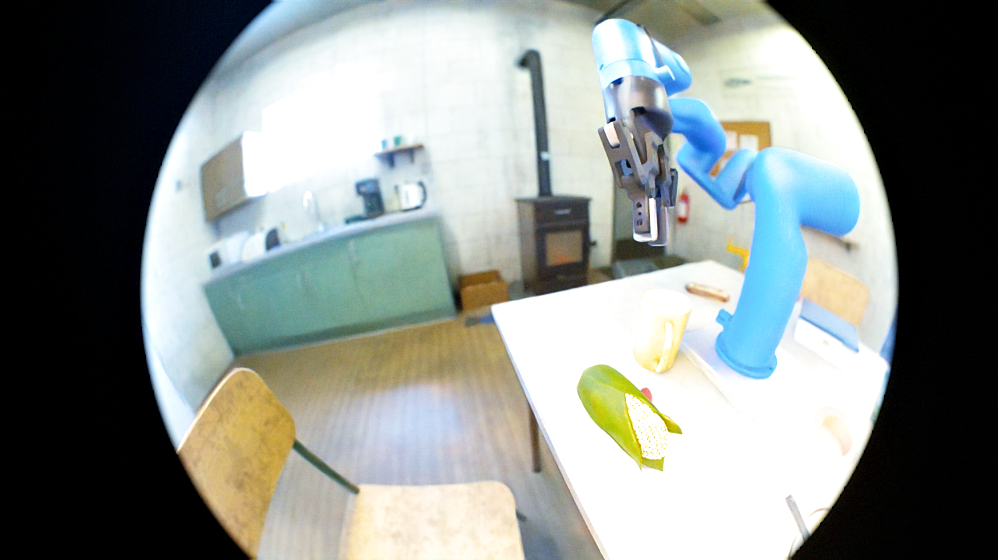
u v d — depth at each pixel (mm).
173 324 527
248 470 132
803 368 204
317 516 478
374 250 1495
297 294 1395
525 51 1451
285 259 1271
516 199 1936
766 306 212
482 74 1621
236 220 1299
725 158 1842
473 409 1123
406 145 1569
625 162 203
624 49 164
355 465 768
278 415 245
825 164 99
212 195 882
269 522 322
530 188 2193
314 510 498
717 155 356
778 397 198
